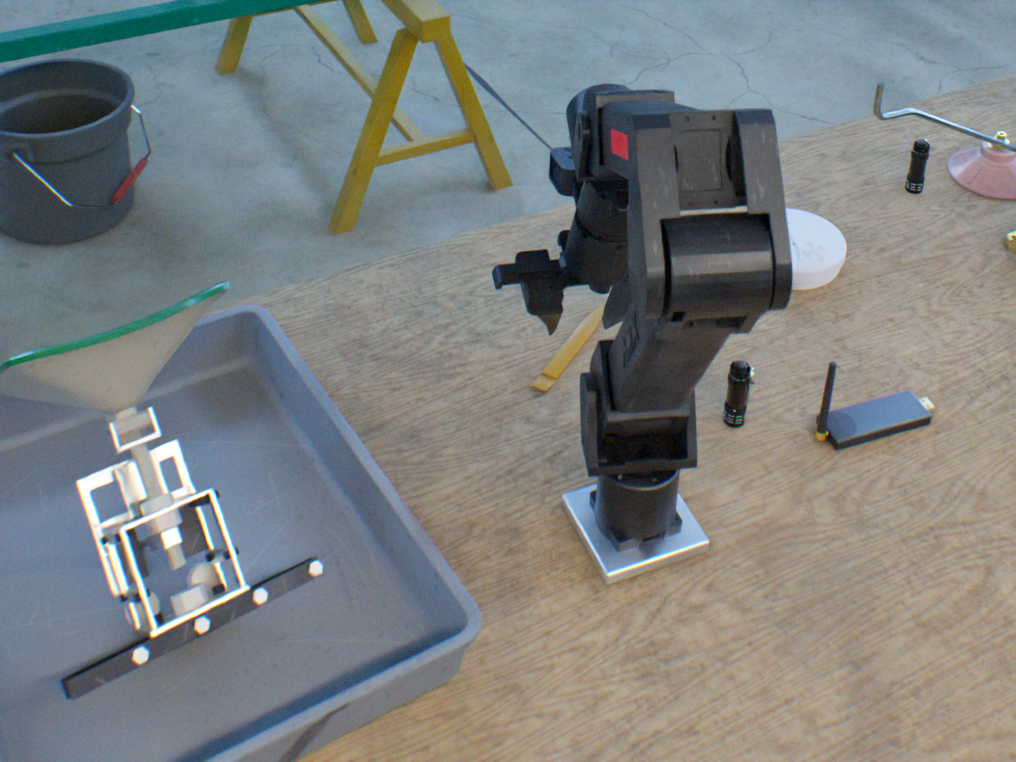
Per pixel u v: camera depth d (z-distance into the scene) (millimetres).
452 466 1134
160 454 1024
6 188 2685
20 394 982
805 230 1406
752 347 1289
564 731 931
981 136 1309
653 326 865
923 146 1511
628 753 920
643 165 818
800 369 1266
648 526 1049
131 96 2743
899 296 1370
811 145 1609
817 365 1272
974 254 1440
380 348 1255
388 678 901
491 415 1189
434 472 1127
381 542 1049
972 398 1246
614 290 1231
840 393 1241
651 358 899
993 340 1320
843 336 1311
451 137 2883
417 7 2718
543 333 1287
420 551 998
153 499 963
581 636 998
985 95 1741
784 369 1265
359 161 2779
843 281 1386
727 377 1250
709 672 979
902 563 1076
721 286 804
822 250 1378
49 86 2864
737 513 1110
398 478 1119
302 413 1150
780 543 1085
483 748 916
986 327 1336
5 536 1041
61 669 946
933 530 1107
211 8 2594
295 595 1011
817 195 1518
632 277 840
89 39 2493
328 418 1108
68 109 2885
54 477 1095
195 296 955
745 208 1488
